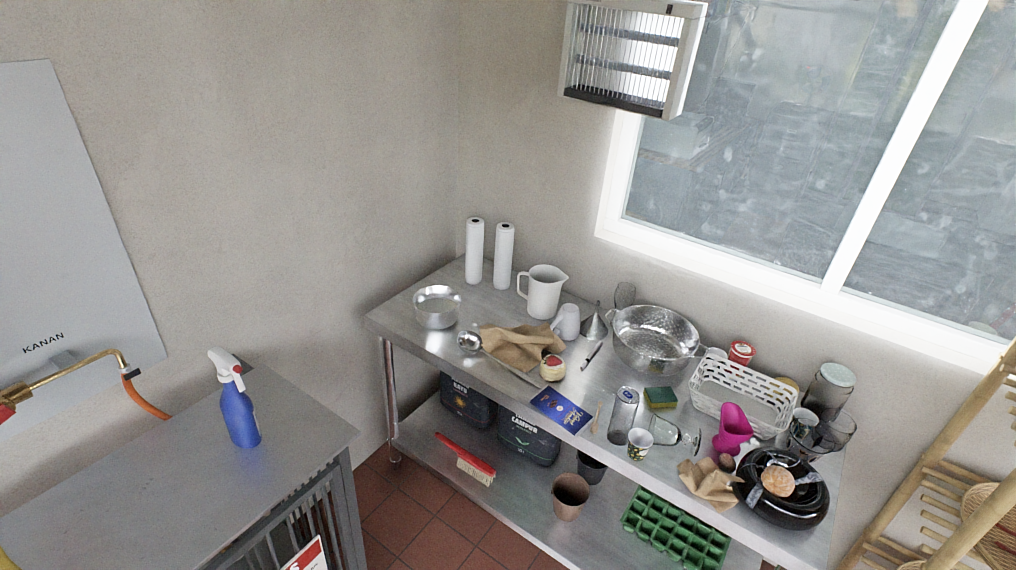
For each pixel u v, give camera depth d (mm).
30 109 912
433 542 1913
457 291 1729
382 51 1498
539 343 1607
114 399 1221
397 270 1912
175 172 1150
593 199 1706
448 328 1691
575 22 1395
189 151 1159
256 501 1070
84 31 939
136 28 1000
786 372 1580
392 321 1702
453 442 1963
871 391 1461
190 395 1384
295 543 1238
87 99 977
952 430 1340
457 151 1952
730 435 1293
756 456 1258
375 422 2151
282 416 1256
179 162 1150
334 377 1836
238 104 1211
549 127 1686
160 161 1117
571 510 1743
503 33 1638
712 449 1352
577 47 1421
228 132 1215
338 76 1406
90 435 1206
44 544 974
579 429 1364
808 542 1156
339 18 1347
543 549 1746
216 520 1032
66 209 1006
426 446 2024
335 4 1323
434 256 2073
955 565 1165
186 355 1332
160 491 1075
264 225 1382
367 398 2044
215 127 1186
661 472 1282
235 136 1232
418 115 1712
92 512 1030
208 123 1171
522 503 1848
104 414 1215
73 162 989
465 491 1882
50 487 1176
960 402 1346
